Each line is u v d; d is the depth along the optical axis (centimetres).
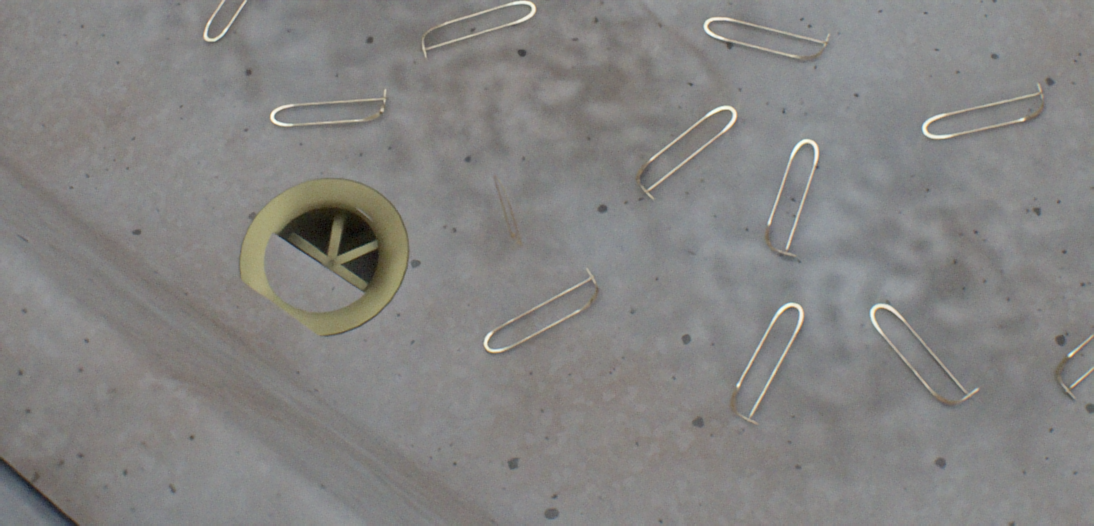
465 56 56.1
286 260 54.0
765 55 53.5
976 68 51.4
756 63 53.4
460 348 51.1
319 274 53.5
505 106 54.8
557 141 53.8
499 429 49.6
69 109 58.9
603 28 55.4
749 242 50.5
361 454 41.9
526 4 56.5
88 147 57.9
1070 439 45.1
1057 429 45.4
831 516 45.8
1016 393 46.2
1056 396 45.8
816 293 49.2
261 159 56.0
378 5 57.9
